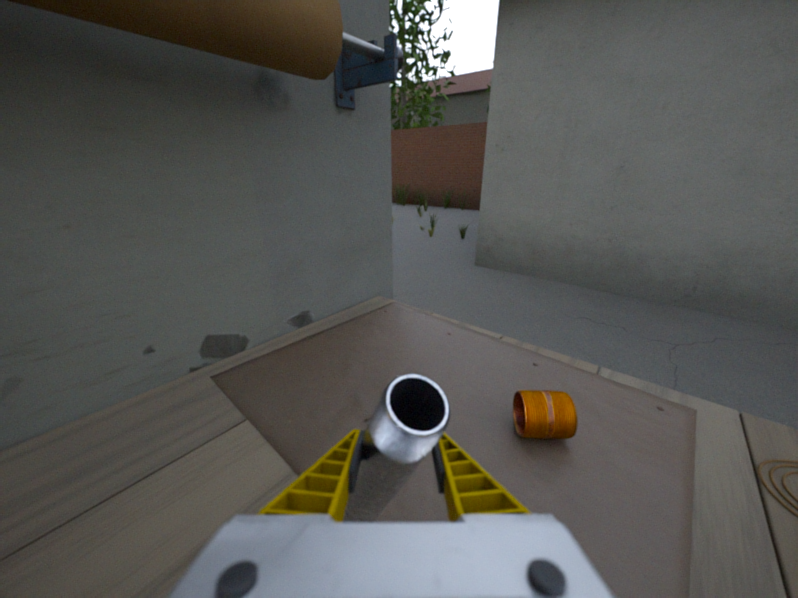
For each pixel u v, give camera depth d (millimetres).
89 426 343
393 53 449
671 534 245
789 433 344
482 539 61
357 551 58
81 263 334
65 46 292
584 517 256
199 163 395
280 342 513
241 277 470
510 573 54
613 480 287
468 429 343
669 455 314
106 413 361
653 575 220
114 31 313
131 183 350
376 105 592
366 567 55
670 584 215
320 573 53
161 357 413
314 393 395
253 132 436
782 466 303
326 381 417
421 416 132
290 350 489
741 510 264
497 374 437
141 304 383
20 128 283
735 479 291
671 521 254
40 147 295
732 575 221
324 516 81
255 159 446
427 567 55
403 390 125
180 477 287
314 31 338
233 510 260
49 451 312
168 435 332
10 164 284
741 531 249
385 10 557
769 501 272
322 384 411
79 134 312
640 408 377
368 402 381
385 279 734
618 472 296
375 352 485
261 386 407
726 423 357
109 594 208
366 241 656
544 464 303
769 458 313
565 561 57
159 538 240
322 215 556
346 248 618
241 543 59
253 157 443
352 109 552
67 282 329
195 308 431
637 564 226
